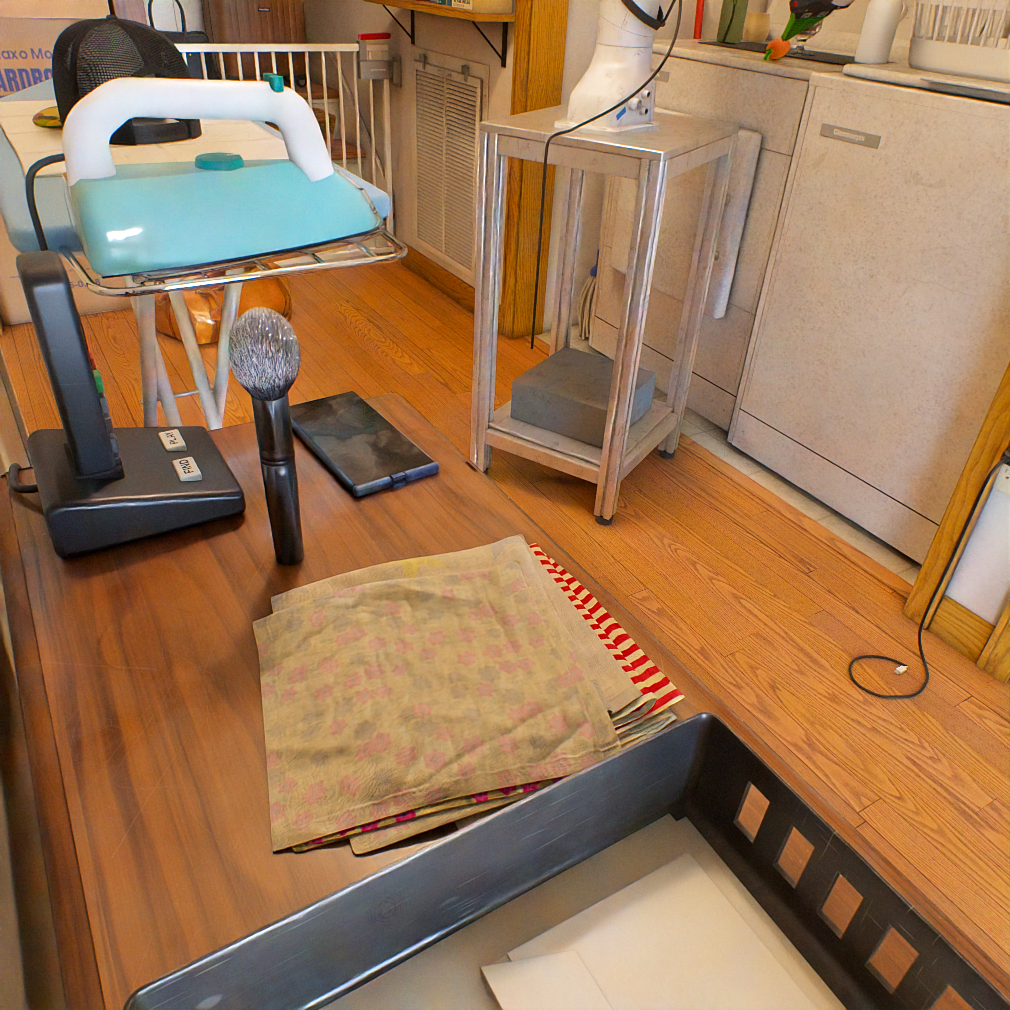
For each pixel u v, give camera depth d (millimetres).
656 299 2382
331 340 2711
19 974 366
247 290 2679
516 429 1957
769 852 349
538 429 1963
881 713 1462
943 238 1573
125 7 2462
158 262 681
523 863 341
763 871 355
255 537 552
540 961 317
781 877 346
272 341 437
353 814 372
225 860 358
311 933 287
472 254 2859
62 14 2296
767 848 350
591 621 477
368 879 291
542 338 2811
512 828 324
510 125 1585
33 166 647
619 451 1785
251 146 1054
